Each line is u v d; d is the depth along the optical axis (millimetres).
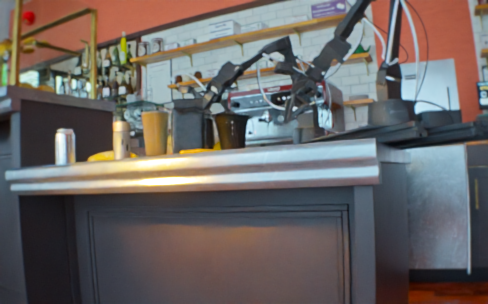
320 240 1139
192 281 1321
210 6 3944
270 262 1203
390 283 1023
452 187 2416
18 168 1245
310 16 3491
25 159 1338
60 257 1483
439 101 3013
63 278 1485
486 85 2647
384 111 1037
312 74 1205
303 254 1160
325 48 1207
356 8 1133
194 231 1318
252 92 3107
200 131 1185
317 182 832
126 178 1047
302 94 1186
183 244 1336
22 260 1333
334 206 1111
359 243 841
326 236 1131
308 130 1600
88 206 1530
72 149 1322
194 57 4004
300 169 846
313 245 1147
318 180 828
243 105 3141
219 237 1278
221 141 1215
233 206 1245
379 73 1057
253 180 889
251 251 1230
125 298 1449
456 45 2975
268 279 1205
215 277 1284
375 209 845
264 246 1212
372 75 3262
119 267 1460
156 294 1386
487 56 2760
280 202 1192
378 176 775
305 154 821
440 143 1083
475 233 2372
